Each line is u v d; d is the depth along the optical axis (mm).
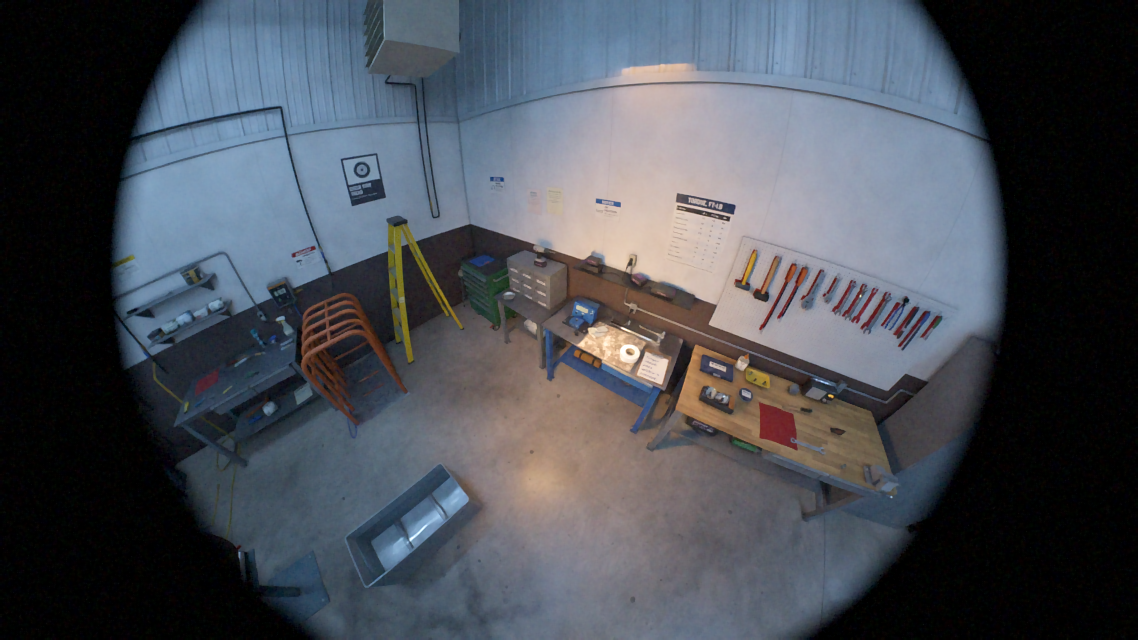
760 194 1119
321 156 1580
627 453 1676
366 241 2253
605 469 1561
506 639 471
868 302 793
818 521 735
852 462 608
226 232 1003
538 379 2455
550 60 1601
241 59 650
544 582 808
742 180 1162
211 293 939
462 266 3005
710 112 1118
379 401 1961
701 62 1006
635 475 1491
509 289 2737
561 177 2055
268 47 779
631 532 1089
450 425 1873
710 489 1271
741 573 657
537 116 1935
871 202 676
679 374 2016
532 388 2343
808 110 754
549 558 954
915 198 484
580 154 1836
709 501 1187
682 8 892
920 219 486
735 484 1251
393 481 1292
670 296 1611
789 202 1016
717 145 1178
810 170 871
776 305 1211
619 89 1403
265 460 986
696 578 719
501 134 2311
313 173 1569
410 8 908
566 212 2180
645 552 947
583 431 1897
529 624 564
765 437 953
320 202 1712
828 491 875
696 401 1281
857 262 814
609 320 2090
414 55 1214
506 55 1828
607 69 1379
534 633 516
